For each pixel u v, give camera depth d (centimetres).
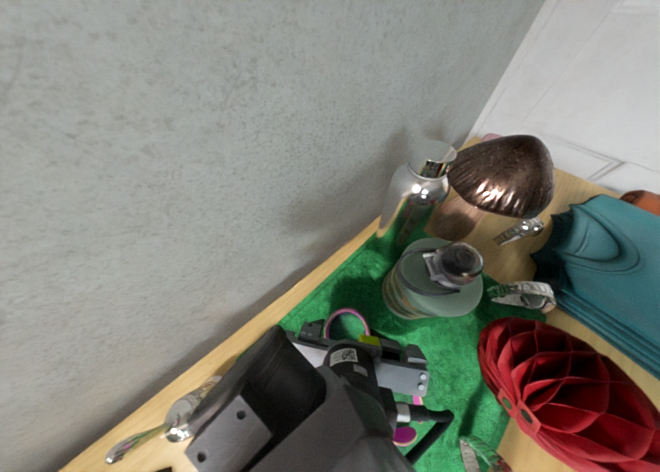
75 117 6.8
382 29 13.6
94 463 18.4
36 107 6.0
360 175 27.0
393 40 15.0
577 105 39.8
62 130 6.7
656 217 24.0
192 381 23.2
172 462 18.3
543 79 42.1
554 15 35.0
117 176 9.0
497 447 16.6
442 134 40.0
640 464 9.1
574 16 33.0
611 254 22.8
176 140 9.8
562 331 15.3
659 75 28.7
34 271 8.7
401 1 13.0
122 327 15.2
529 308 21.9
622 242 23.2
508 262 28.7
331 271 31.3
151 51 7.1
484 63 30.6
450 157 14.5
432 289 15.0
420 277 15.8
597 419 10.9
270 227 20.9
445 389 20.1
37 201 7.4
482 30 23.1
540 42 39.0
